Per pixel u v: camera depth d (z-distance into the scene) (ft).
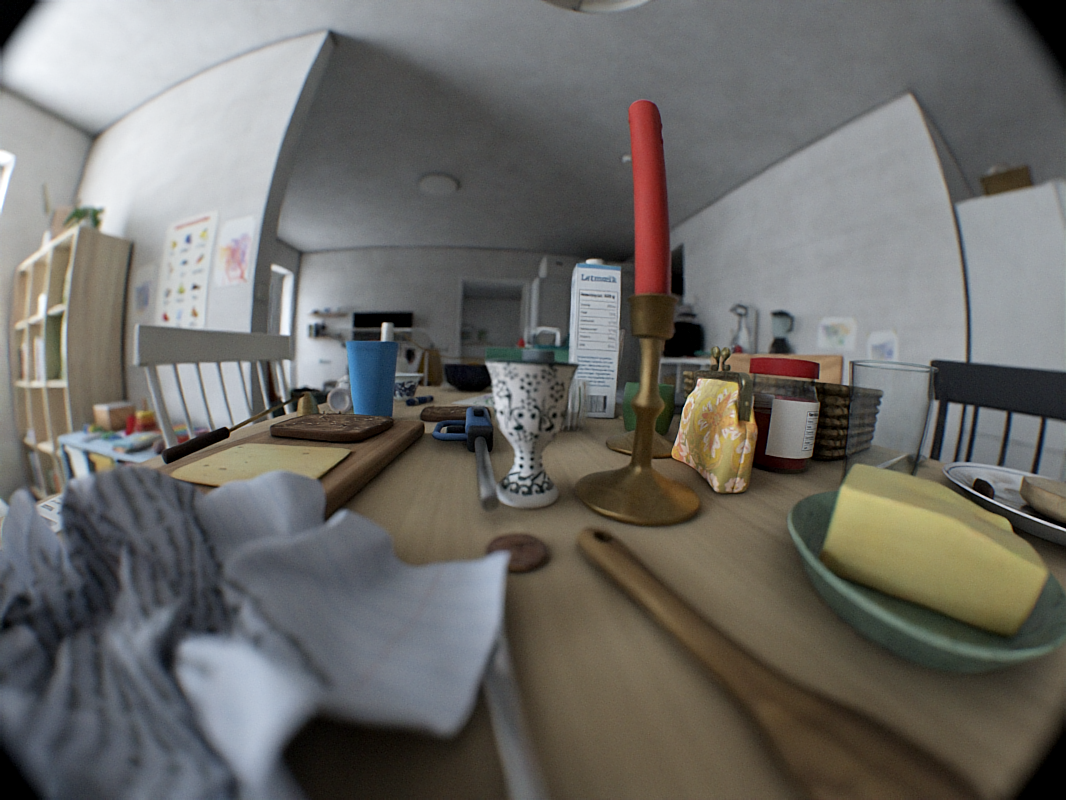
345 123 5.055
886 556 0.196
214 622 0.167
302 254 13.172
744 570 0.328
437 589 0.291
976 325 1.718
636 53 3.363
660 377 10.070
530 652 0.232
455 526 0.458
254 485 0.313
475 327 26.974
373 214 10.227
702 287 9.271
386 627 0.237
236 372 3.093
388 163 7.063
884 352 3.554
